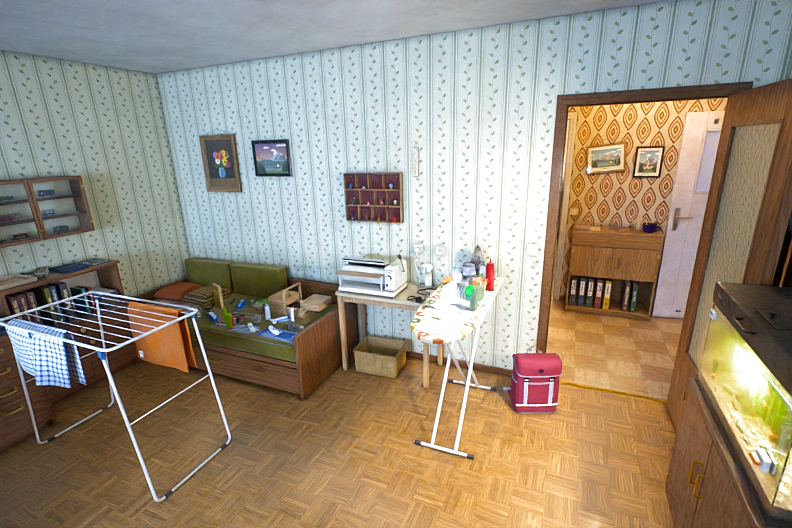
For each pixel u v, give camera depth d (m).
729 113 2.174
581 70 2.473
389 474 2.314
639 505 2.072
